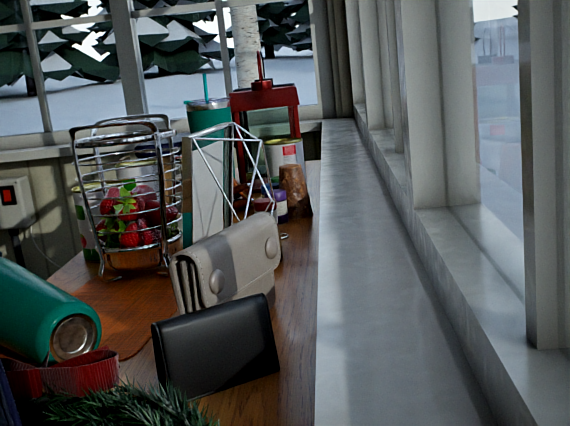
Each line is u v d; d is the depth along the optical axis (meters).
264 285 0.755
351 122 2.120
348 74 2.255
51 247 2.472
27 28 2.351
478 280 0.500
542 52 0.345
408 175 0.759
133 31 2.335
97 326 0.664
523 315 0.430
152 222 0.941
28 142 2.421
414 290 0.628
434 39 0.694
